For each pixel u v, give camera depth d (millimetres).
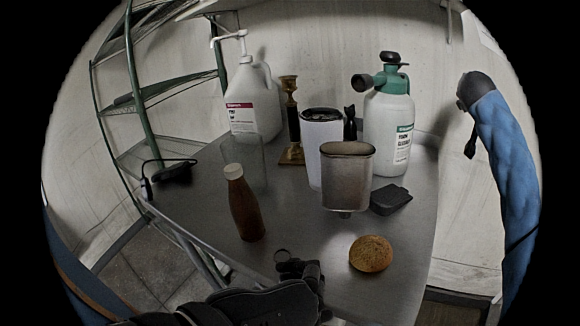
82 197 1151
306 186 543
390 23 489
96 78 994
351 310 294
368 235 369
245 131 721
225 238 438
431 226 394
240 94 645
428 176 520
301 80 775
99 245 1336
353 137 693
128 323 96
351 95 714
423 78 544
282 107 889
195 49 915
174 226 493
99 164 1272
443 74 495
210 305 153
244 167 641
